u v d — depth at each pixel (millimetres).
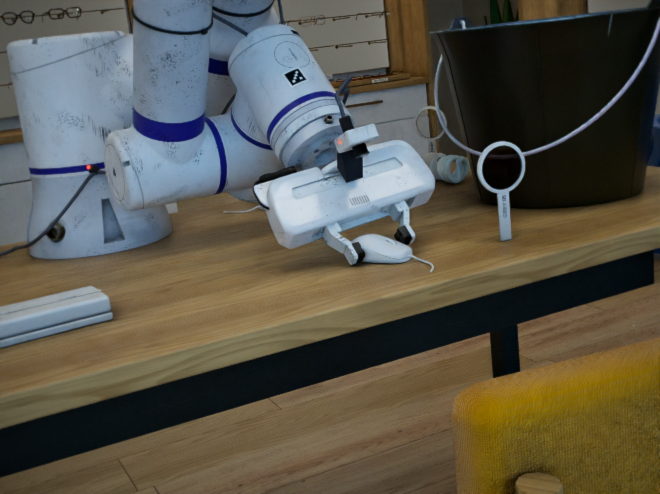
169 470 2175
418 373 2606
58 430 932
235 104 1085
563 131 1091
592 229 1007
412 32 4370
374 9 4528
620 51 1060
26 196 3583
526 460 429
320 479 2048
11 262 1176
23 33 3791
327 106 1001
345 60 4500
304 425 2342
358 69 4541
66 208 1130
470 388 443
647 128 1138
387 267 943
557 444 433
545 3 3821
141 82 999
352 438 2236
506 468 427
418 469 2044
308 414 2408
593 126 1088
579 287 1233
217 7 1116
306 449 2204
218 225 1268
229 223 1273
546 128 1094
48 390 713
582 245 948
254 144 1090
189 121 1029
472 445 428
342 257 1007
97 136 1151
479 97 1131
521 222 1079
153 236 1201
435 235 1062
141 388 749
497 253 950
